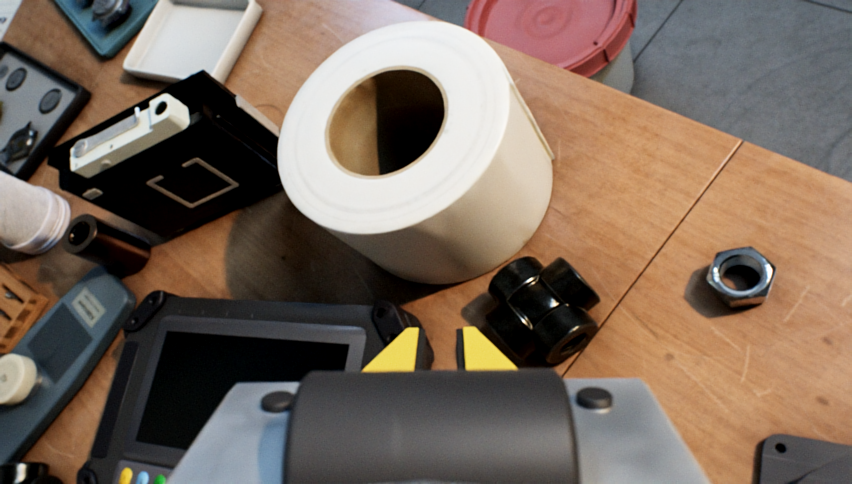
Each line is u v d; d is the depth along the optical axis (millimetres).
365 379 100
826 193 399
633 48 1489
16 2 865
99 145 485
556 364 425
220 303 503
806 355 372
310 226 543
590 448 103
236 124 513
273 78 624
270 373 462
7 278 640
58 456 559
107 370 573
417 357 172
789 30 1363
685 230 423
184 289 572
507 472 88
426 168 388
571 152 475
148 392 498
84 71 750
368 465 90
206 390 478
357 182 403
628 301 421
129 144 475
